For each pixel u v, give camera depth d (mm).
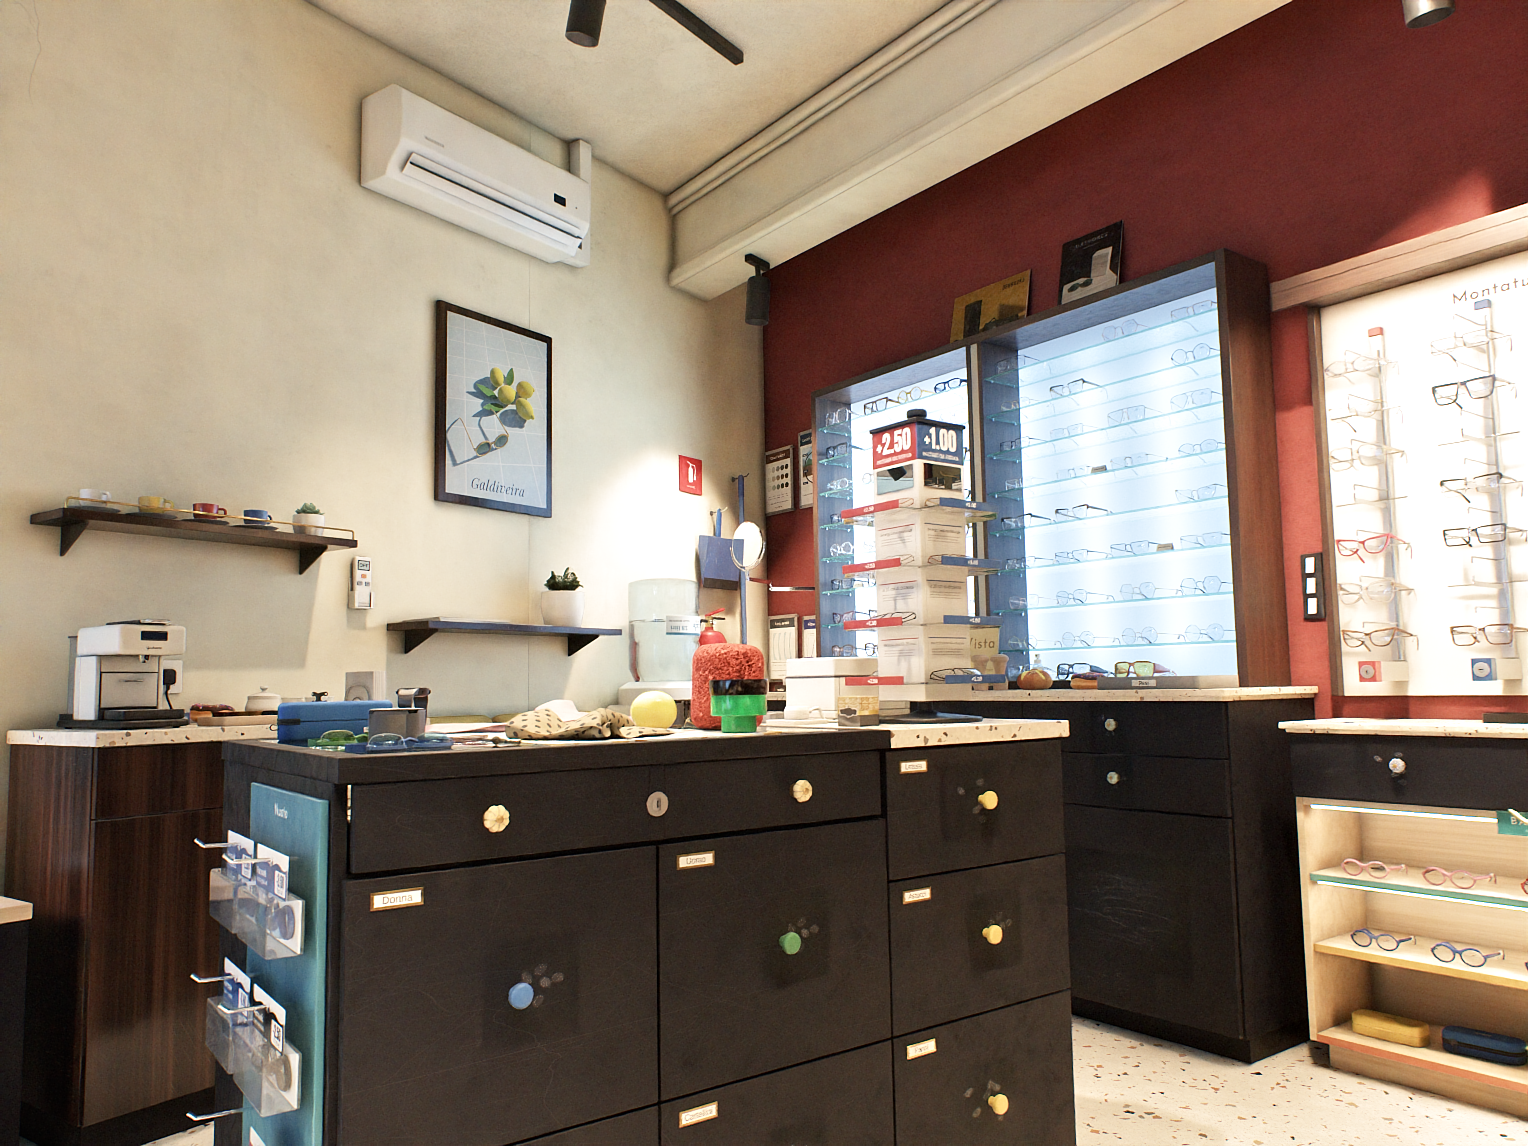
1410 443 2835
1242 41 3275
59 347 2664
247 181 3091
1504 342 2673
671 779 1528
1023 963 1924
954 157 3525
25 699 2555
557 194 3810
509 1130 1350
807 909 1651
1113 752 3007
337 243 3315
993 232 4032
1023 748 1970
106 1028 2264
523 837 1392
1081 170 3727
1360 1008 2822
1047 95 3160
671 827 1522
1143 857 2919
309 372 3210
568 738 1591
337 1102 1250
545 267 4023
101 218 2763
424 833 1318
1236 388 3029
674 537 4526
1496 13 2733
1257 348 3114
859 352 4602
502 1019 1356
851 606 4489
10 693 2531
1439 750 2475
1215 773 2765
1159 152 3486
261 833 1492
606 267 4294
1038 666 3742
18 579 2559
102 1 2800
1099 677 3064
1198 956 2782
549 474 3941
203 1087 2416
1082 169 3724
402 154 3320
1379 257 2700
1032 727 1985
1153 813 2901
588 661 4071
